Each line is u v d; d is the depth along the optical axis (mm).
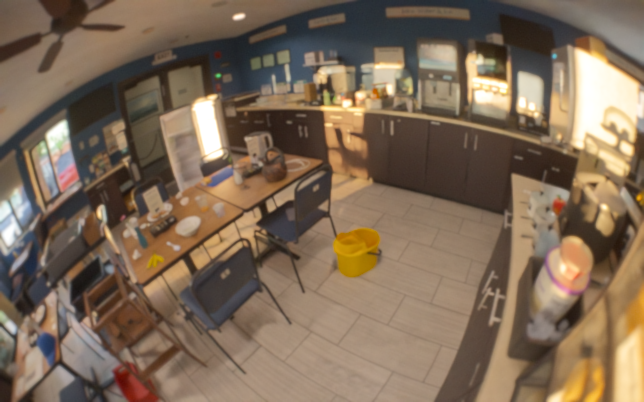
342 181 3243
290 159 1991
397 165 2738
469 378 545
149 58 2609
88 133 2069
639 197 460
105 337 989
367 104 2655
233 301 1164
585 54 356
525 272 488
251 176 1766
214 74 3857
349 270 1811
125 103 2601
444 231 2222
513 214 825
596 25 571
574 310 335
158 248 1099
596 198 417
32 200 1107
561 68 546
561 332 340
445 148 2316
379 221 2452
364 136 2798
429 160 2484
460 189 2420
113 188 2529
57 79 773
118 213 2673
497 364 360
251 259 1086
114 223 2659
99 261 1187
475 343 756
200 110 2425
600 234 404
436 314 1480
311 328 1492
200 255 2157
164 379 995
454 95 2211
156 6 1050
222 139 2475
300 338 1426
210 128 2491
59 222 1583
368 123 2685
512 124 2093
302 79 3653
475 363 586
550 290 358
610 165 469
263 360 1273
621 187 442
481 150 2093
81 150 2018
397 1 2232
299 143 3426
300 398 1050
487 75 1711
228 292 991
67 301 1232
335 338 1417
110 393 640
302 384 1135
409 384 1076
